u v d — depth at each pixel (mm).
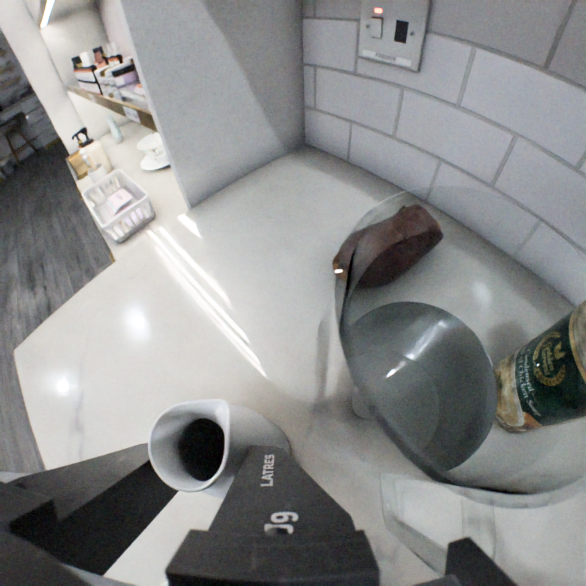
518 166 236
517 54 160
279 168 426
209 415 98
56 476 59
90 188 600
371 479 191
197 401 94
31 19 481
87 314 286
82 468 69
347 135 392
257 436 118
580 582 107
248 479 76
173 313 284
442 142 290
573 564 117
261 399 233
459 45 194
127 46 660
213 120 316
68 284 1461
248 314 281
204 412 97
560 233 237
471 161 278
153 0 165
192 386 240
